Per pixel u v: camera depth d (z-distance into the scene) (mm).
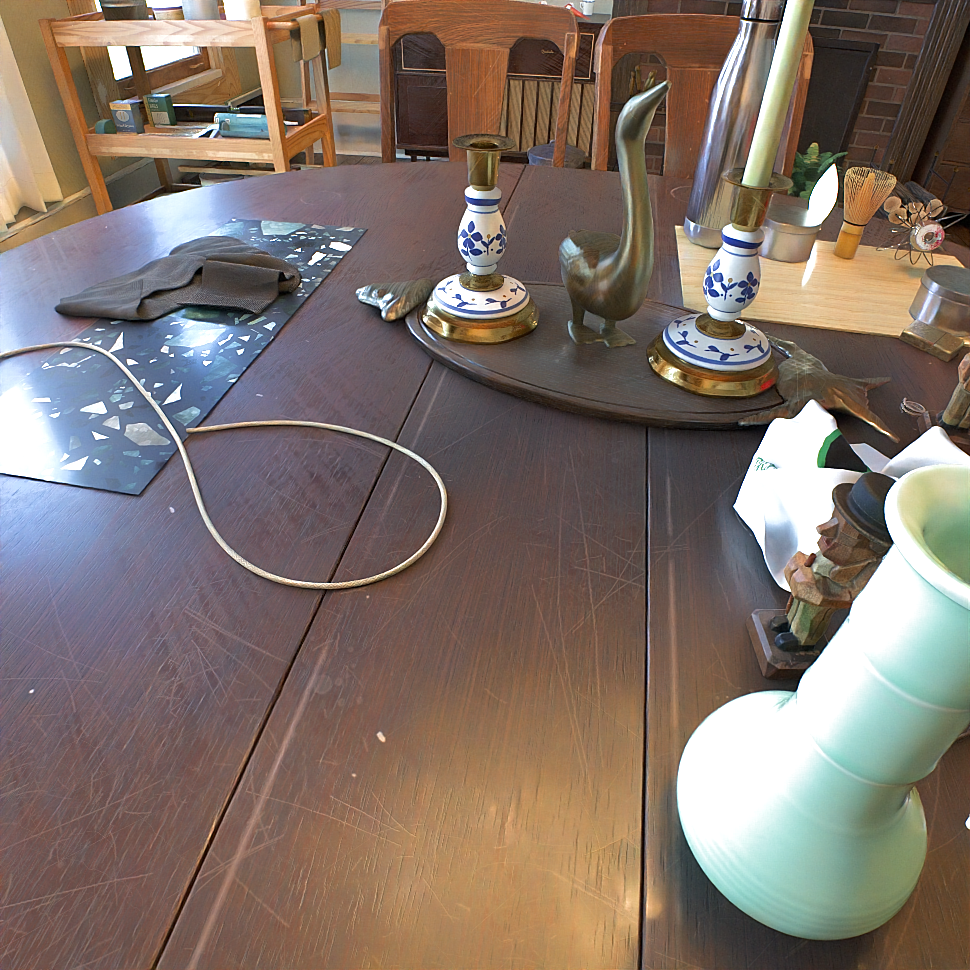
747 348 600
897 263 877
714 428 580
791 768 256
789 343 666
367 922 296
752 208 531
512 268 839
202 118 2450
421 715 376
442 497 509
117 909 296
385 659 404
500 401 614
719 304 584
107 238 904
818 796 248
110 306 720
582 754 360
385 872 313
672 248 900
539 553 472
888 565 203
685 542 482
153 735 362
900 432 589
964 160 2899
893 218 2813
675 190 1092
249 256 805
